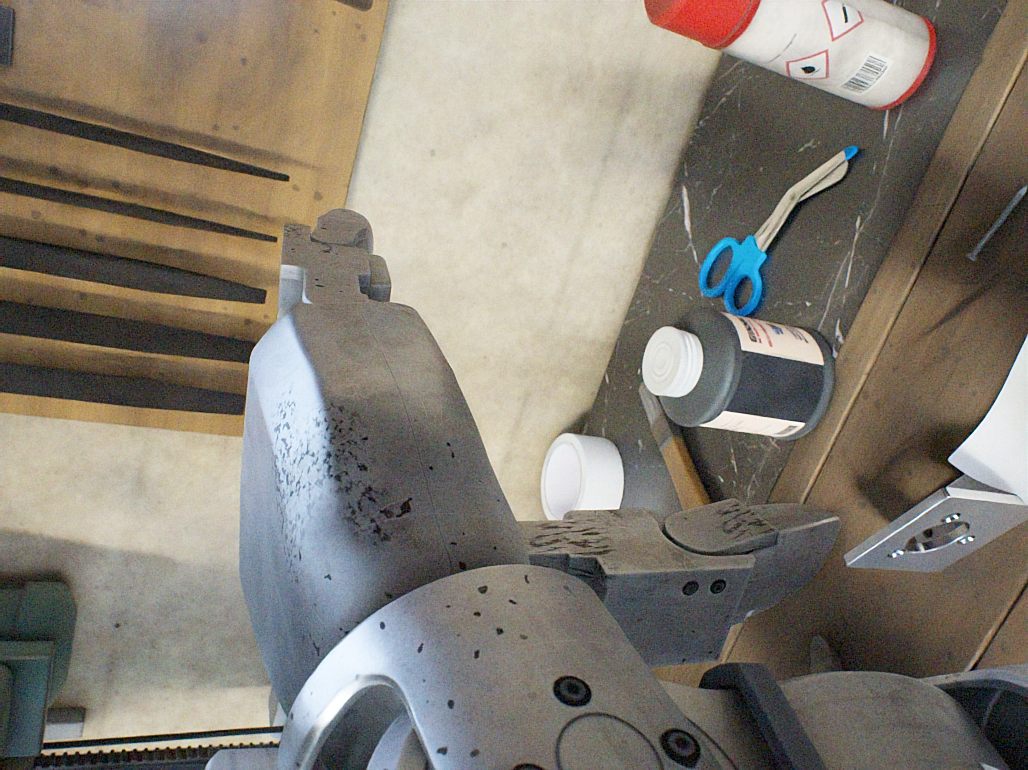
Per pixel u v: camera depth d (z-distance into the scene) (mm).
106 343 679
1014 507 459
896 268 581
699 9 508
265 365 168
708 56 812
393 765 101
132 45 636
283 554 149
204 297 690
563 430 959
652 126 825
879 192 601
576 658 112
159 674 926
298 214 733
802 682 122
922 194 569
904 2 604
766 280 699
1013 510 462
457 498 142
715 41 536
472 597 120
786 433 634
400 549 133
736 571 170
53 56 623
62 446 775
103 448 789
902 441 558
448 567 132
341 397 148
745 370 581
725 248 754
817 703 119
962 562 508
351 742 136
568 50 764
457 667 109
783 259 683
